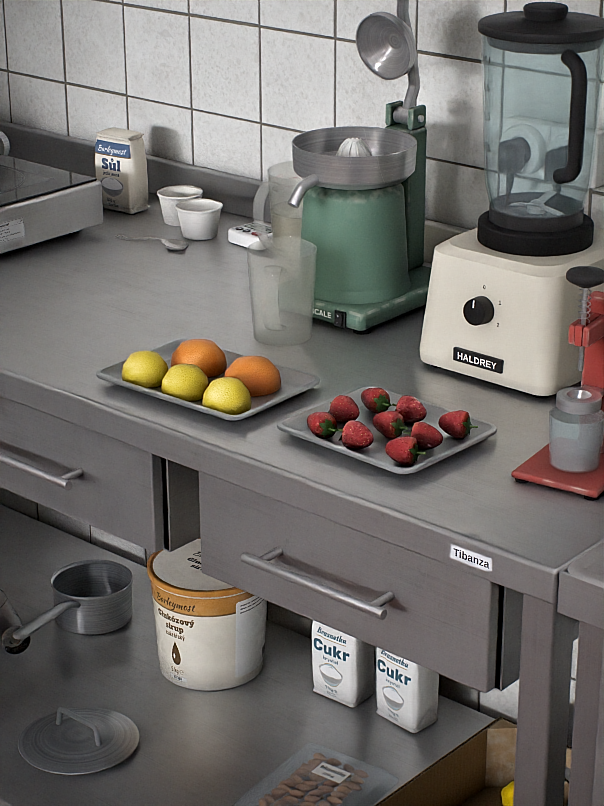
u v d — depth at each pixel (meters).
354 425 1.965
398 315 2.354
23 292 2.485
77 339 2.311
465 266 2.128
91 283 2.521
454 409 2.087
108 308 2.422
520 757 1.852
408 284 2.379
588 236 2.133
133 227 2.772
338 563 1.949
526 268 2.079
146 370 2.141
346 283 2.324
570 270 1.834
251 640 2.829
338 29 2.607
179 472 2.147
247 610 2.797
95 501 2.206
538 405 2.097
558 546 1.761
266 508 2.001
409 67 2.314
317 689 2.822
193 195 2.811
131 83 2.931
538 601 1.773
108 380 2.143
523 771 1.855
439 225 2.568
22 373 2.200
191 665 2.818
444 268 2.149
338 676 2.774
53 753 2.648
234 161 2.826
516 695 2.759
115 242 2.700
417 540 1.825
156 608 2.828
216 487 2.047
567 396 1.880
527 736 1.837
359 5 2.568
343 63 2.620
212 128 2.838
